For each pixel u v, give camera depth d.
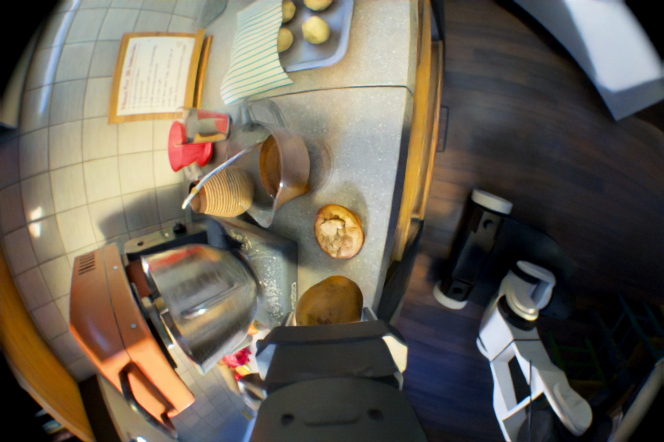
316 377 0.094
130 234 0.429
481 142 0.846
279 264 0.319
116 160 0.348
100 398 0.206
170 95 0.368
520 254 0.730
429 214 1.076
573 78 0.452
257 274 0.355
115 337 0.123
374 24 0.194
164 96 0.359
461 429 1.266
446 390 1.266
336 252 0.305
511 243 0.746
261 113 0.322
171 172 0.513
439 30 0.585
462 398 1.203
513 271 0.655
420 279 1.191
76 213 0.264
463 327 1.107
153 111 0.356
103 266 0.215
